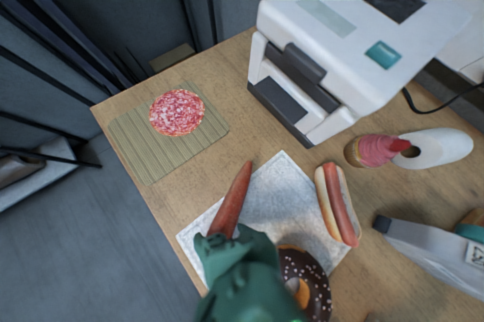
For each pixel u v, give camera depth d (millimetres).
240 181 190
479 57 207
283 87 186
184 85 262
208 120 244
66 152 944
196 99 252
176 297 887
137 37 831
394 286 194
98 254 927
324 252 199
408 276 198
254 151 238
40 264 895
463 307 191
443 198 233
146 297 879
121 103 249
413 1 153
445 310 189
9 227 941
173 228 198
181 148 228
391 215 221
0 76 637
